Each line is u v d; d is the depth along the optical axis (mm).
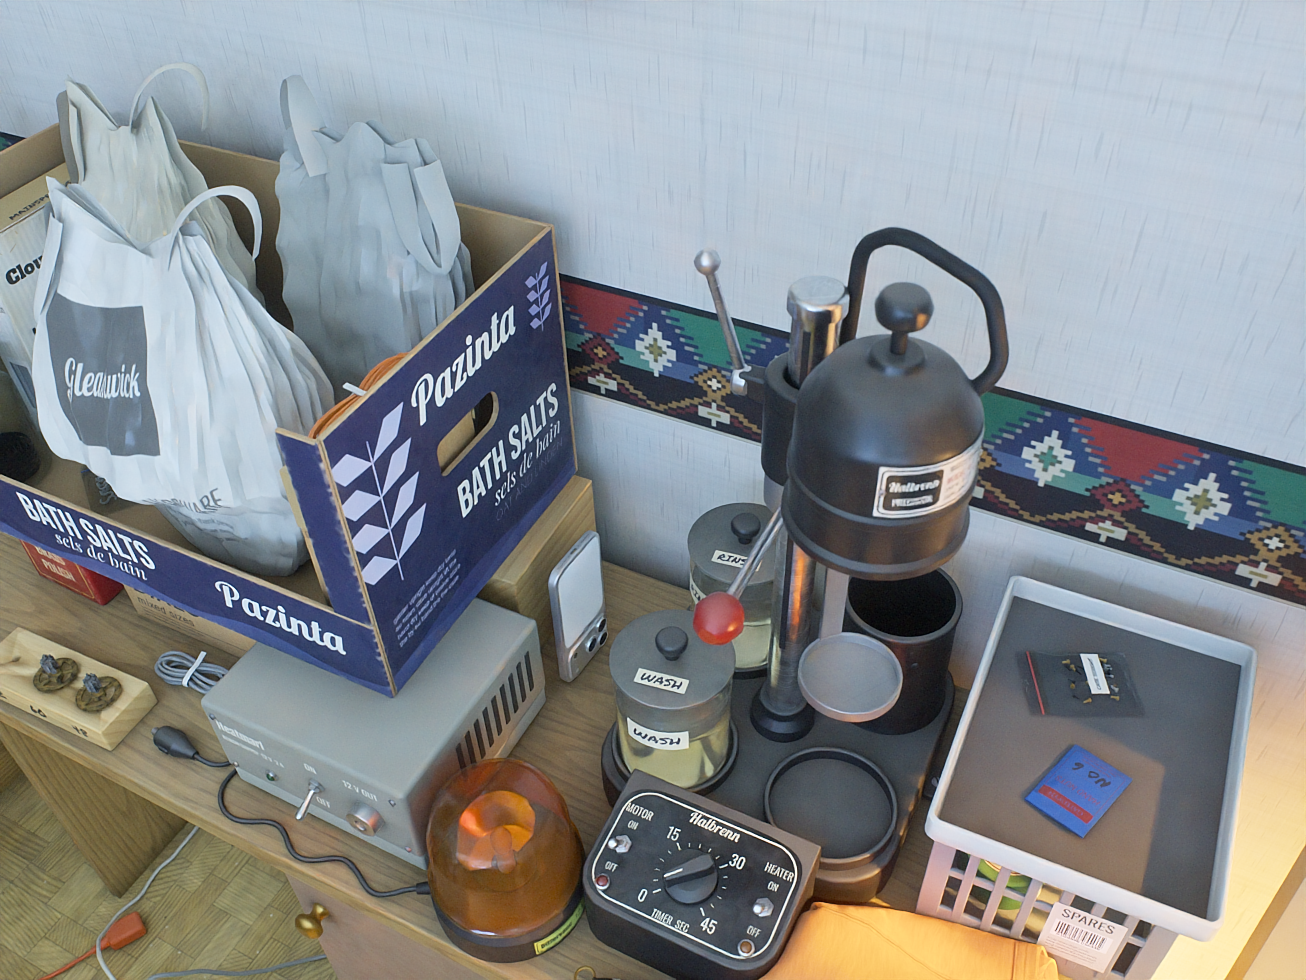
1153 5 649
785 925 812
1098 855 751
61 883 1696
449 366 837
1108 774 791
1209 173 693
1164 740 816
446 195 866
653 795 884
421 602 900
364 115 984
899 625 1001
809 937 817
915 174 784
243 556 975
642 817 874
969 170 764
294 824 960
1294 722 932
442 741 874
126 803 1628
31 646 1074
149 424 841
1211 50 650
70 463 1120
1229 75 654
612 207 923
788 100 793
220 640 1086
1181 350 774
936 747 950
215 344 820
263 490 868
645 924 822
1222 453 809
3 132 1246
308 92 890
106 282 844
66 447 900
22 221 1024
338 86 977
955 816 776
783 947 819
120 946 1613
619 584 1155
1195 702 840
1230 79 655
